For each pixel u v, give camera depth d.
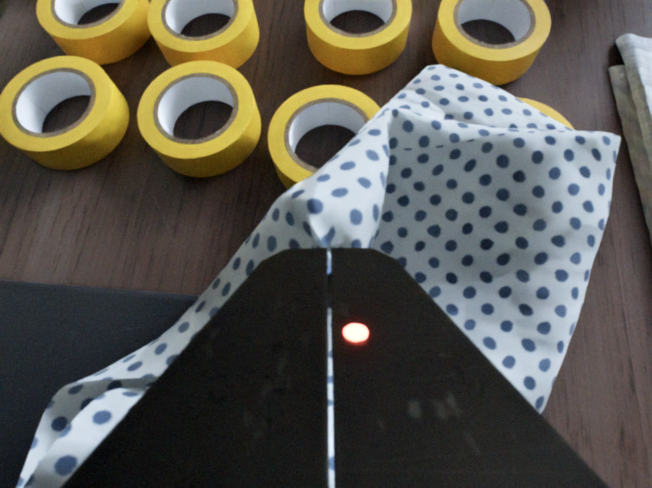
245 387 0.064
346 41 0.220
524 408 0.061
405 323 0.077
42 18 0.232
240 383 0.065
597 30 0.241
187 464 0.054
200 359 0.070
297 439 0.057
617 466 0.167
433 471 0.053
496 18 0.243
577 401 0.175
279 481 0.052
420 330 0.075
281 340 0.073
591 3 0.248
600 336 0.184
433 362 0.069
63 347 0.178
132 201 0.214
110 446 0.056
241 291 0.085
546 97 0.226
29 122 0.220
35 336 0.180
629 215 0.202
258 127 0.220
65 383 0.173
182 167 0.209
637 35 0.239
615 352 0.181
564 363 0.180
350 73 0.235
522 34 0.231
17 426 0.168
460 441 0.056
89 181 0.218
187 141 0.202
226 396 0.063
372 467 0.053
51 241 0.208
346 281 0.088
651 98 0.210
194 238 0.206
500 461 0.054
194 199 0.213
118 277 0.200
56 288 0.187
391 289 0.086
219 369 0.068
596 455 0.168
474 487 0.051
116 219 0.210
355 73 0.235
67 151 0.207
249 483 0.052
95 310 0.183
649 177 0.203
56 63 0.221
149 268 0.201
